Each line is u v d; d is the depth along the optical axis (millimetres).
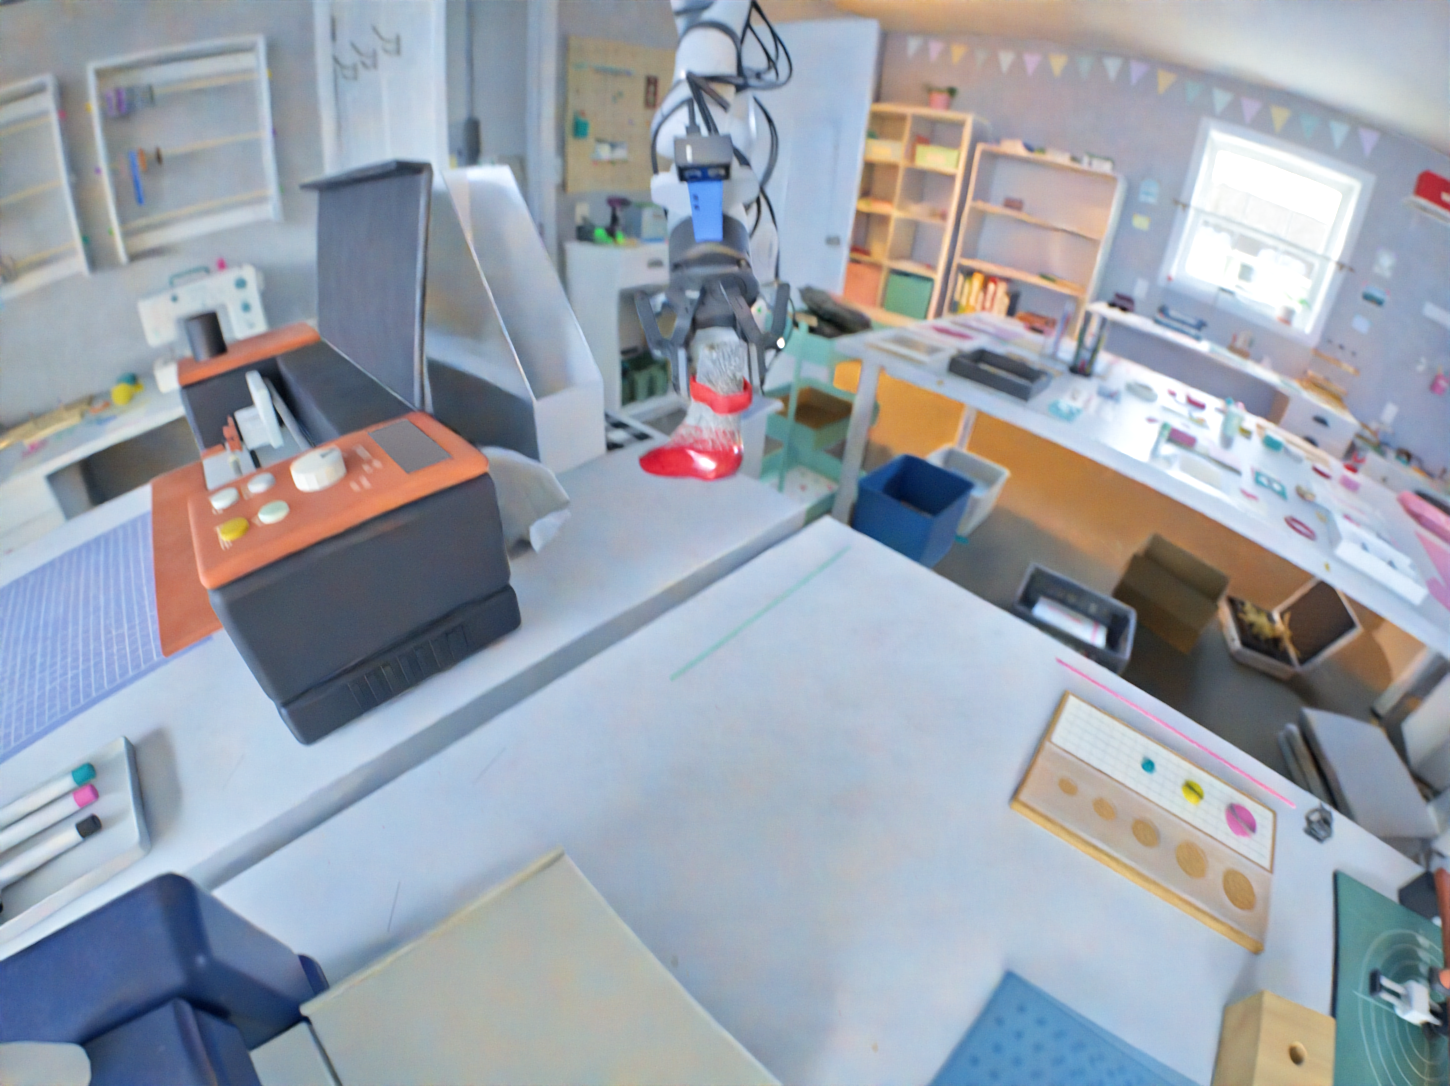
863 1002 237
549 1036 171
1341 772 1162
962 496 1908
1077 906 275
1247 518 976
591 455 628
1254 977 224
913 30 2857
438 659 361
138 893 124
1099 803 322
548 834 298
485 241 603
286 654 272
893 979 247
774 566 506
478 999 177
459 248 503
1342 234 1913
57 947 98
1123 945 253
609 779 330
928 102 3129
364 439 334
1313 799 321
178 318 1380
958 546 2203
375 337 407
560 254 2426
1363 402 2160
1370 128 1486
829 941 263
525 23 1938
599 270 2320
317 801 296
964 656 435
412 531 306
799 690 398
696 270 468
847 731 372
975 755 361
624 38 1982
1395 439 2083
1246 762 354
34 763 247
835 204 2412
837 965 253
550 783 324
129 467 1448
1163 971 238
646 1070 165
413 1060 154
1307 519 1005
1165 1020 215
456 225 489
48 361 1076
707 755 350
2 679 288
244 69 1103
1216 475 1105
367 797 297
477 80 2333
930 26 2702
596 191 2370
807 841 308
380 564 298
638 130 2291
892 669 419
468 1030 167
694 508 570
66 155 810
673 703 380
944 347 1544
